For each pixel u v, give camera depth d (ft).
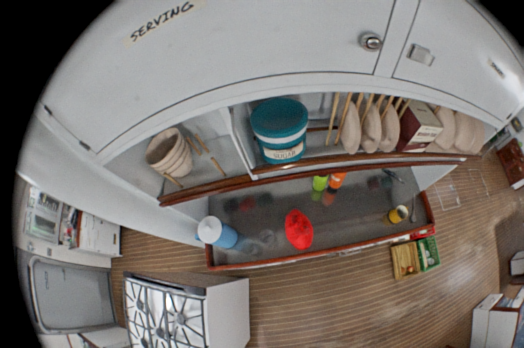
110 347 2.622
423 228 2.925
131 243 5.958
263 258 2.952
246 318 4.924
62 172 0.419
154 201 1.818
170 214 2.155
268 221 3.116
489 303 4.162
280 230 3.073
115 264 5.660
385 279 5.570
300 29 0.469
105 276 5.196
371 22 0.400
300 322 5.266
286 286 5.593
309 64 0.680
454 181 6.594
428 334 4.845
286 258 2.837
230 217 3.144
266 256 2.960
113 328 4.274
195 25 0.320
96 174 0.843
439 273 5.507
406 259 5.687
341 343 5.019
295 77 0.757
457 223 6.028
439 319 4.977
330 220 3.108
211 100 0.781
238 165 1.870
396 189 3.258
